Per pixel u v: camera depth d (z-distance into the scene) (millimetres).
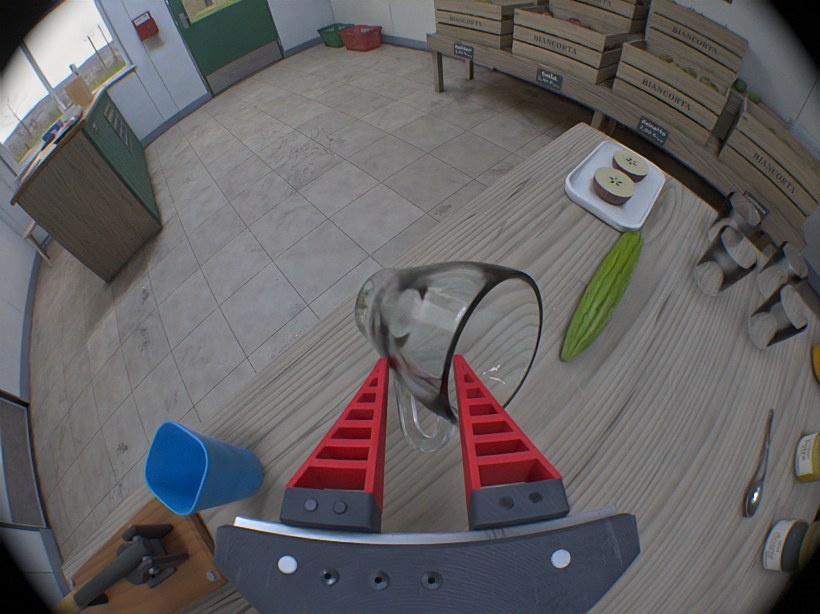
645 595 164
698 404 241
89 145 983
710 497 193
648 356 275
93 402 1135
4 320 1173
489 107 1844
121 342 1289
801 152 586
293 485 94
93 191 1151
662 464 223
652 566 177
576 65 1127
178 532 215
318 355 314
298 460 267
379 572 67
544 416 265
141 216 1501
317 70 2523
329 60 2639
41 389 1202
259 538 74
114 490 917
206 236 1546
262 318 1257
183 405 1103
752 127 638
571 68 1160
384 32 2639
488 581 63
